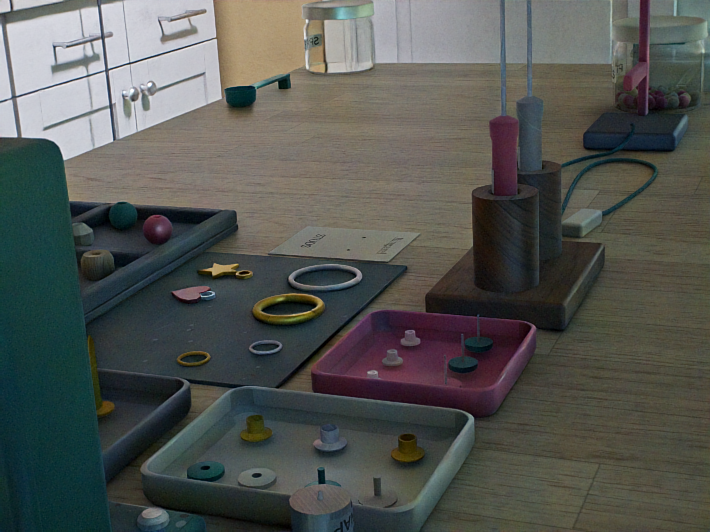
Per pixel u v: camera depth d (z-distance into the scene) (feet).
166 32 9.096
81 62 8.111
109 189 2.518
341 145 2.807
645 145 2.581
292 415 1.383
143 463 1.230
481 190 1.673
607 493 1.197
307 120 3.118
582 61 8.928
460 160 2.599
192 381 1.514
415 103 3.265
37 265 0.937
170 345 1.628
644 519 1.147
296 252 2.015
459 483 1.233
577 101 3.168
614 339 1.581
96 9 8.232
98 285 1.785
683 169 2.420
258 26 9.733
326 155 2.715
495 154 1.635
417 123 3.005
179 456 1.286
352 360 1.538
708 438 1.299
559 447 1.297
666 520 1.143
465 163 2.570
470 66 3.824
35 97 7.675
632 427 1.334
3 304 0.904
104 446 1.344
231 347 1.609
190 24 9.420
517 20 9.013
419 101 3.290
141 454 1.335
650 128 2.618
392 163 2.606
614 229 2.052
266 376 1.509
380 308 1.741
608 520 1.148
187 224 2.177
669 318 1.643
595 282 1.799
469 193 2.331
